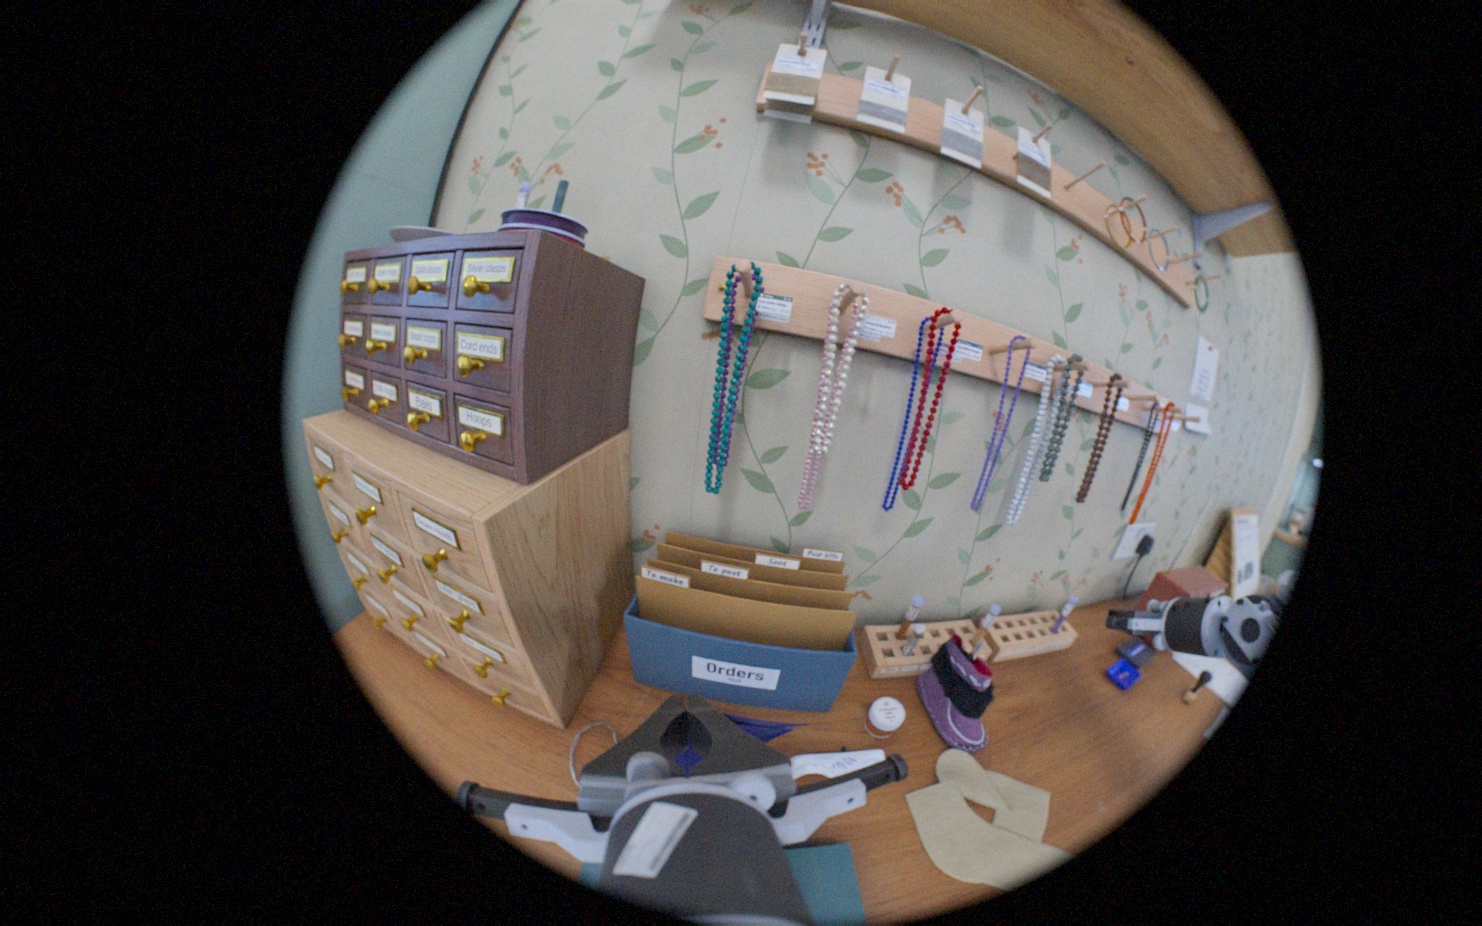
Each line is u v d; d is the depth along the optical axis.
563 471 0.217
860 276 0.330
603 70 0.244
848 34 0.254
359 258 0.120
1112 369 0.372
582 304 0.213
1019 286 0.340
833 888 0.087
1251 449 0.474
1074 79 0.225
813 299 0.317
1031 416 0.377
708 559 0.332
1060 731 0.224
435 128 0.184
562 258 0.173
